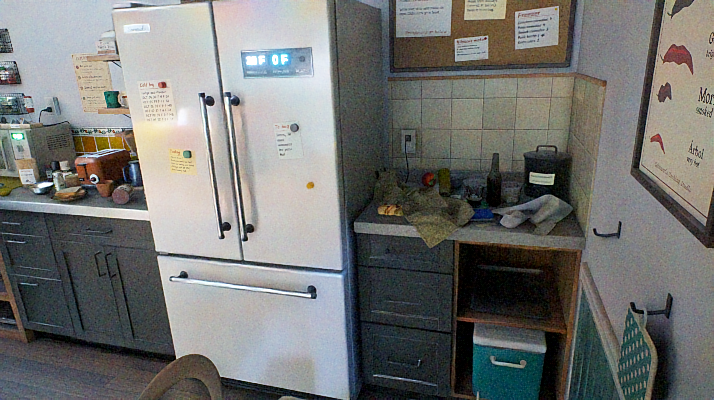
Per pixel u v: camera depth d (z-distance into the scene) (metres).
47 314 2.617
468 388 2.065
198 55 1.732
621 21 1.319
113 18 1.791
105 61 2.534
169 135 1.881
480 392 1.991
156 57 1.788
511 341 1.875
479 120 2.232
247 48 1.666
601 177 1.459
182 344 2.231
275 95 1.690
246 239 1.862
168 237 2.050
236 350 2.138
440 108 2.269
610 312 1.260
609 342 1.177
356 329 2.076
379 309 1.998
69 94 2.928
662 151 0.926
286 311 1.982
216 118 1.792
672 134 0.878
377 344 2.057
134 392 2.300
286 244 1.876
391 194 2.052
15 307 2.671
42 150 2.784
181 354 2.254
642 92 1.036
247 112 1.745
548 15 2.008
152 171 1.963
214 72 1.734
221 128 1.799
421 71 2.231
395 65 2.266
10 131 2.710
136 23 1.768
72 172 2.972
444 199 1.989
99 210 2.210
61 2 2.735
